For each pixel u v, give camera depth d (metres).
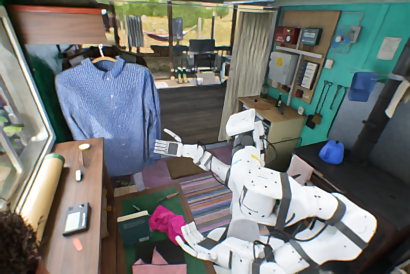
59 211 0.626
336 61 1.832
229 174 1.082
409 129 1.409
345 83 1.789
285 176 0.583
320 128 2.095
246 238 0.907
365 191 1.364
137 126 1.204
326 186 1.546
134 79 1.070
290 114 2.221
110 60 1.010
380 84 1.525
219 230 1.442
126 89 1.078
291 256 0.600
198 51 5.785
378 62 1.538
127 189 1.704
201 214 1.995
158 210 1.122
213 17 6.792
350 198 1.396
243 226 0.870
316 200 0.557
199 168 2.589
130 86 1.078
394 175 1.534
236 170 0.663
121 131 1.203
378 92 1.545
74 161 0.835
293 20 2.170
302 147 1.803
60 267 0.491
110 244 0.963
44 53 1.051
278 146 2.315
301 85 2.181
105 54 1.172
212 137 3.261
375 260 1.454
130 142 1.259
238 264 0.620
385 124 1.419
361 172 1.535
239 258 0.620
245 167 0.646
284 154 2.435
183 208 1.157
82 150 0.893
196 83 5.782
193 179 2.416
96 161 0.840
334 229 0.588
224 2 1.872
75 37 0.853
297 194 0.533
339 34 1.626
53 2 0.826
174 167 2.587
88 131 1.113
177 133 3.326
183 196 1.233
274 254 0.631
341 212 0.554
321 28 1.895
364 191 1.364
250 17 2.257
